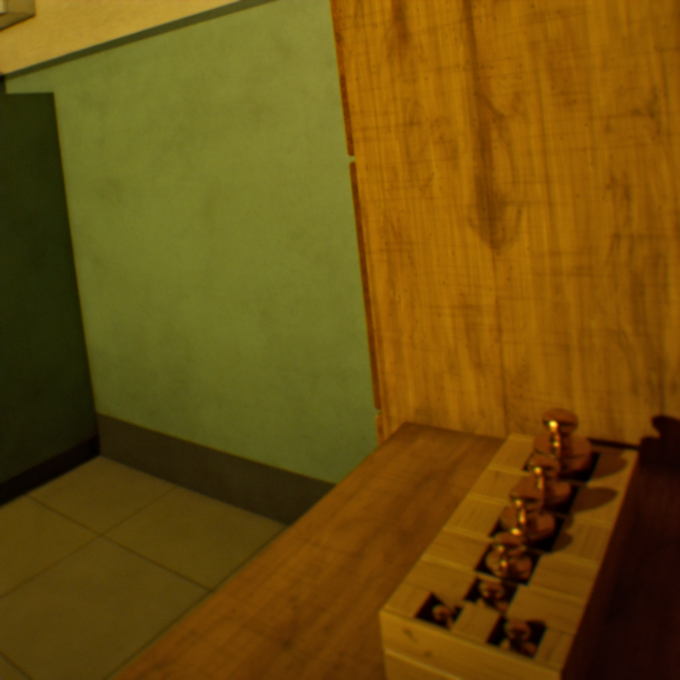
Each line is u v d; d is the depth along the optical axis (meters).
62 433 1.466
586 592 0.228
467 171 0.426
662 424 0.360
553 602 0.226
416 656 0.228
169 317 1.336
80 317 1.535
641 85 0.354
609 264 0.374
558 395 0.399
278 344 1.153
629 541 0.297
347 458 1.078
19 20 1.590
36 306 1.445
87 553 1.149
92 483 1.418
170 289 1.325
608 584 0.255
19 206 1.433
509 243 0.412
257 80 1.128
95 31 1.406
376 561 0.315
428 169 0.444
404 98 0.451
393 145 0.460
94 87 1.424
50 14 1.510
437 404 0.455
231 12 1.151
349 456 1.075
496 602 0.235
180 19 1.234
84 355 1.534
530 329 0.408
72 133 1.493
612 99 0.365
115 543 1.175
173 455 1.373
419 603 0.238
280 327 1.146
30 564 1.125
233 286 1.210
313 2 1.039
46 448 1.430
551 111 0.388
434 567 0.259
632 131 0.359
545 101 0.390
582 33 0.372
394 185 0.462
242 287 1.196
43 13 1.529
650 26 0.348
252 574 0.317
